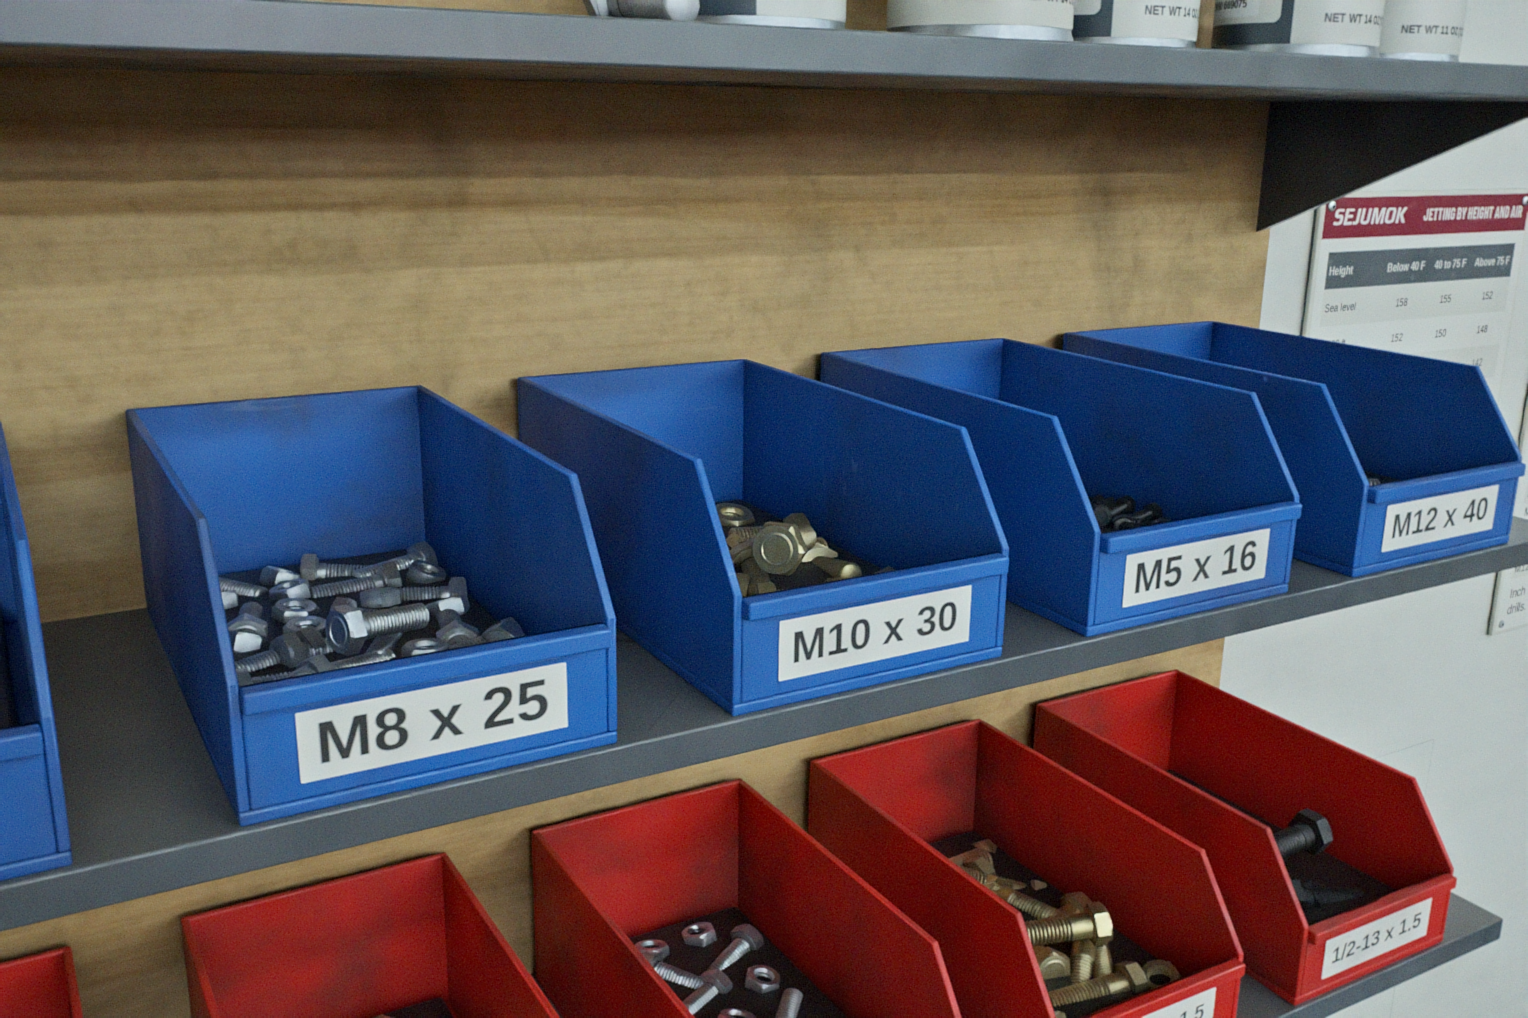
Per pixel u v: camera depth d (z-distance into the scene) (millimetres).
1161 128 699
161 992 545
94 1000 532
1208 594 518
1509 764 1043
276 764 353
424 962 590
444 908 587
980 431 529
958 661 463
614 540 485
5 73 446
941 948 594
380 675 357
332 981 571
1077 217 685
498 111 529
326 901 561
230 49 306
